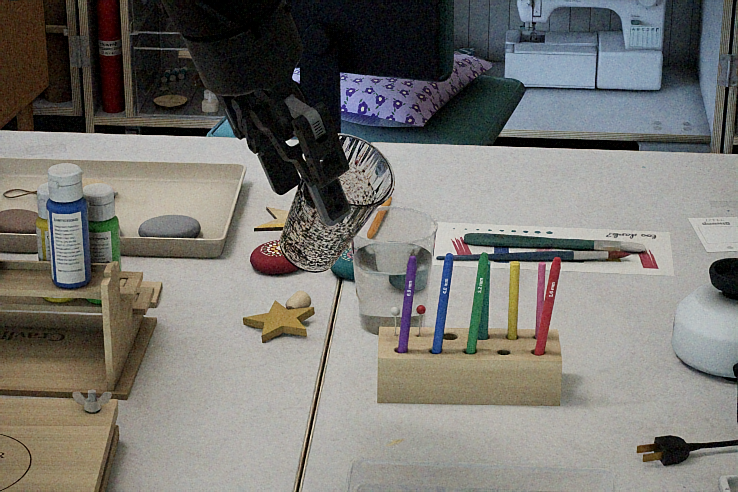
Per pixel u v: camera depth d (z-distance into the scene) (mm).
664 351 1656
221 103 1406
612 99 4376
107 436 1448
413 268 1526
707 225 1897
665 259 1825
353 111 3208
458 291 1761
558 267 1525
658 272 1799
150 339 1671
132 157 2053
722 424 1543
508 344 1577
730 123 4141
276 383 1601
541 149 2079
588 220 1908
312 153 1306
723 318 1596
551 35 4493
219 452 1500
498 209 1932
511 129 4206
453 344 1576
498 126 3301
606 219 1910
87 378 1595
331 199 1353
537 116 4276
